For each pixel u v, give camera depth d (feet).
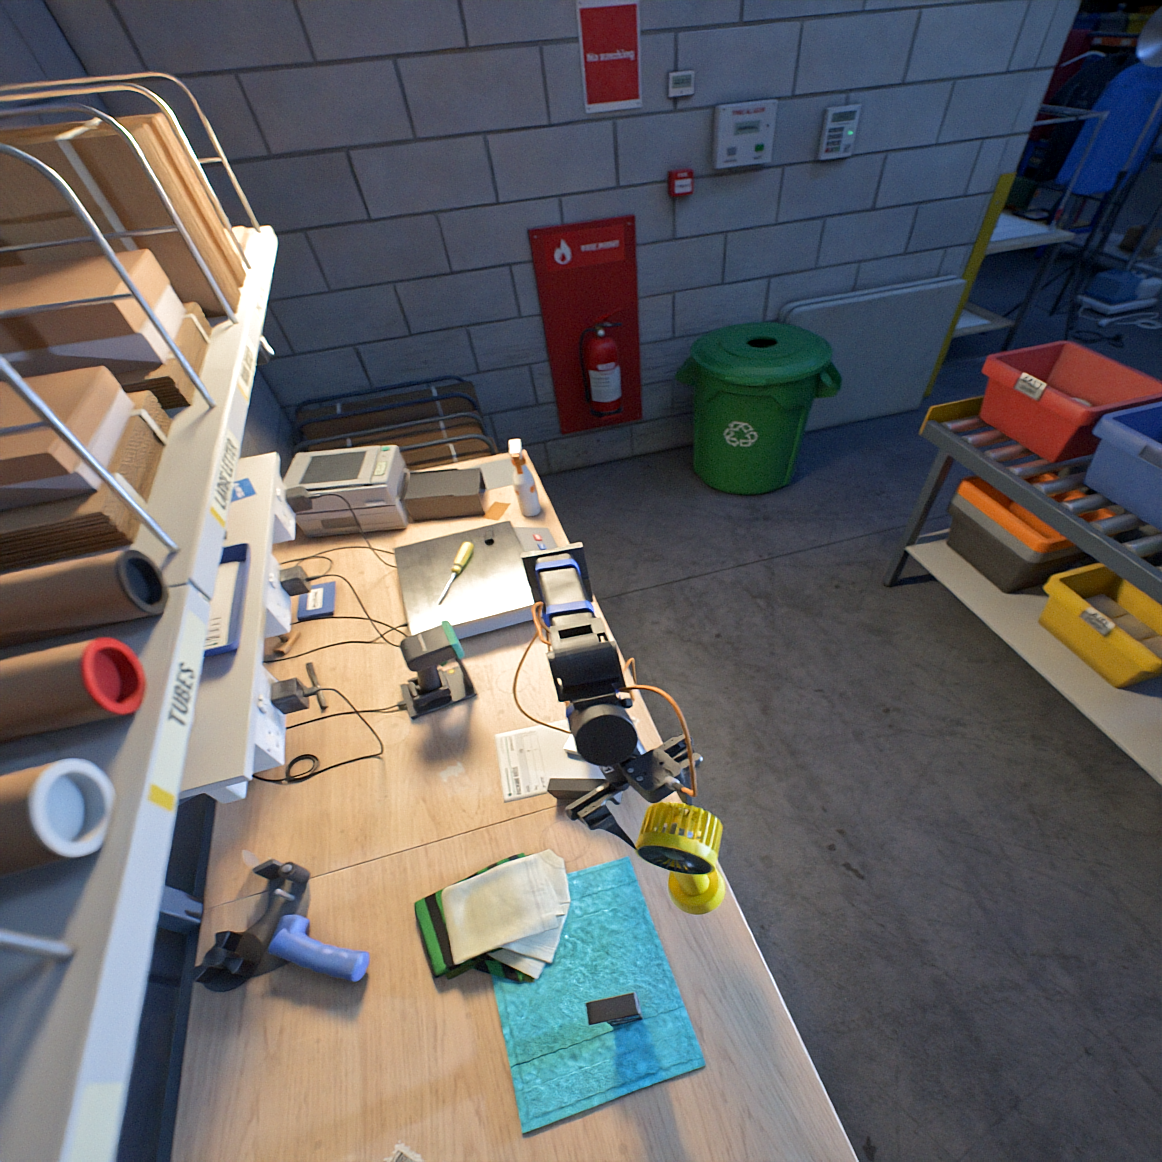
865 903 5.486
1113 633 5.633
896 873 5.652
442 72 6.283
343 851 3.241
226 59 5.780
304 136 6.357
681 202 7.884
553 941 2.852
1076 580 6.227
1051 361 6.250
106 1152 0.822
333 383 8.381
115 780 1.144
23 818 0.932
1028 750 6.448
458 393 8.090
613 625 8.040
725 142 7.364
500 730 3.719
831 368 8.721
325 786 3.518
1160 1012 4.807
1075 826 5.862
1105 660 5.927
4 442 1.552
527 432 9.859
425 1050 2.607
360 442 7.806
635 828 3.240
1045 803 6.037
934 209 8.941
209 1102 2.523
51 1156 0.768
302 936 2.848
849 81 7.385
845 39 7.053
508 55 6.327
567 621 2.275
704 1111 2.416
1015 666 7.217
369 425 8.243
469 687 3.917
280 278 7.260
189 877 3.430
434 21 5.982
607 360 8.664
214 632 2.899
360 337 8.023
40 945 0.881
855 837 5.906
